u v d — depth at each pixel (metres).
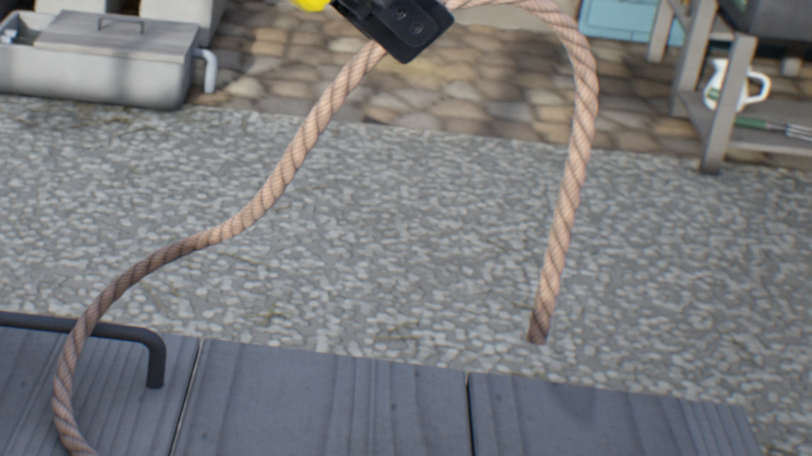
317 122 0.619
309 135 0.623
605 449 0.766
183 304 2.550
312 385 0.802
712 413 0.810
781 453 2.257
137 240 2.777
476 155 3.348
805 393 2.438
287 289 2.631
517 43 4.238
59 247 2.725
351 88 0.608
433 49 4.131
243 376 0.805
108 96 3.460
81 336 0.764
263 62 3.878
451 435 0.766
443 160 3.300
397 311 2.585
